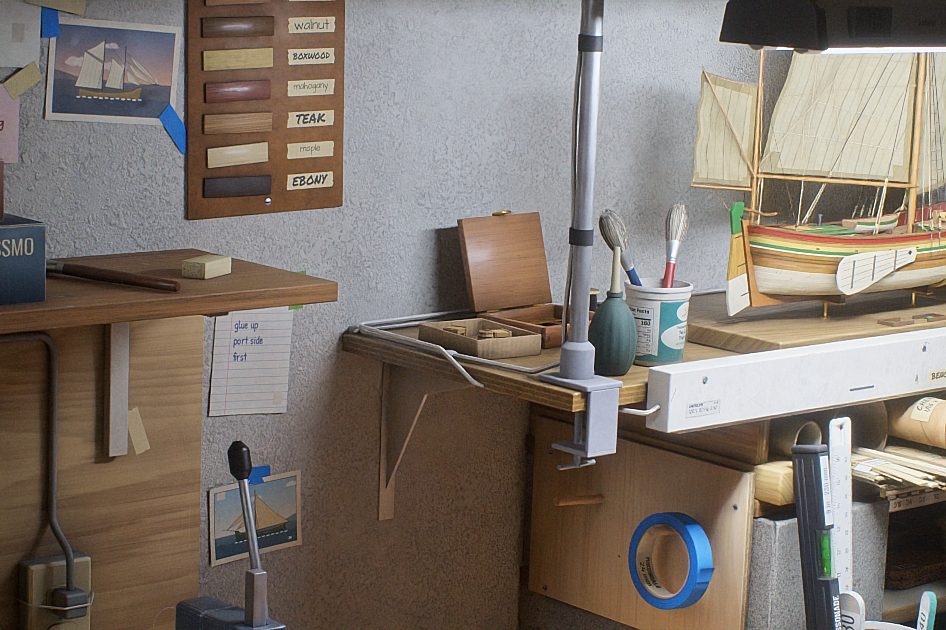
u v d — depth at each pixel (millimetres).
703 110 2506
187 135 2360
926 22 2081
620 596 2624
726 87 2514
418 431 2632
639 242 2820
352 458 2574
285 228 2464
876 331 2567
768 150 2619
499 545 2744
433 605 2689
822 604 2435
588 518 2653
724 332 2524
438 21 2558
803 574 2452
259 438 2484
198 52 2351
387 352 2477
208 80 2364
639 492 2587
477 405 2686
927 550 2833
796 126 2641
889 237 2594
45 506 2288
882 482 2520
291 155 2447
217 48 2365
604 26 2726
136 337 2327
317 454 2540
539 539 2720
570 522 2677
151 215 2350
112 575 2353
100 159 2300
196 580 2423
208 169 2381
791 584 2485
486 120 2627
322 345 2521
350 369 2552
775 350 2443
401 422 2578
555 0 2668
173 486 2385
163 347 2350
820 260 2533
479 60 2606
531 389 2308
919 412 2567
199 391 2388
